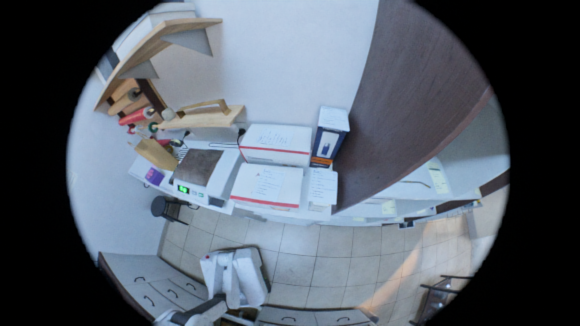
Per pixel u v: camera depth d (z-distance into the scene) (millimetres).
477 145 139
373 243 1120
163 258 935
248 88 453
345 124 405
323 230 1269
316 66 338
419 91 112
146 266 543
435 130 97
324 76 367
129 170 719
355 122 409
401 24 72
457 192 219
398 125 180
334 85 392
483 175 114
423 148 122
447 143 85
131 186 752
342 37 224
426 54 68
